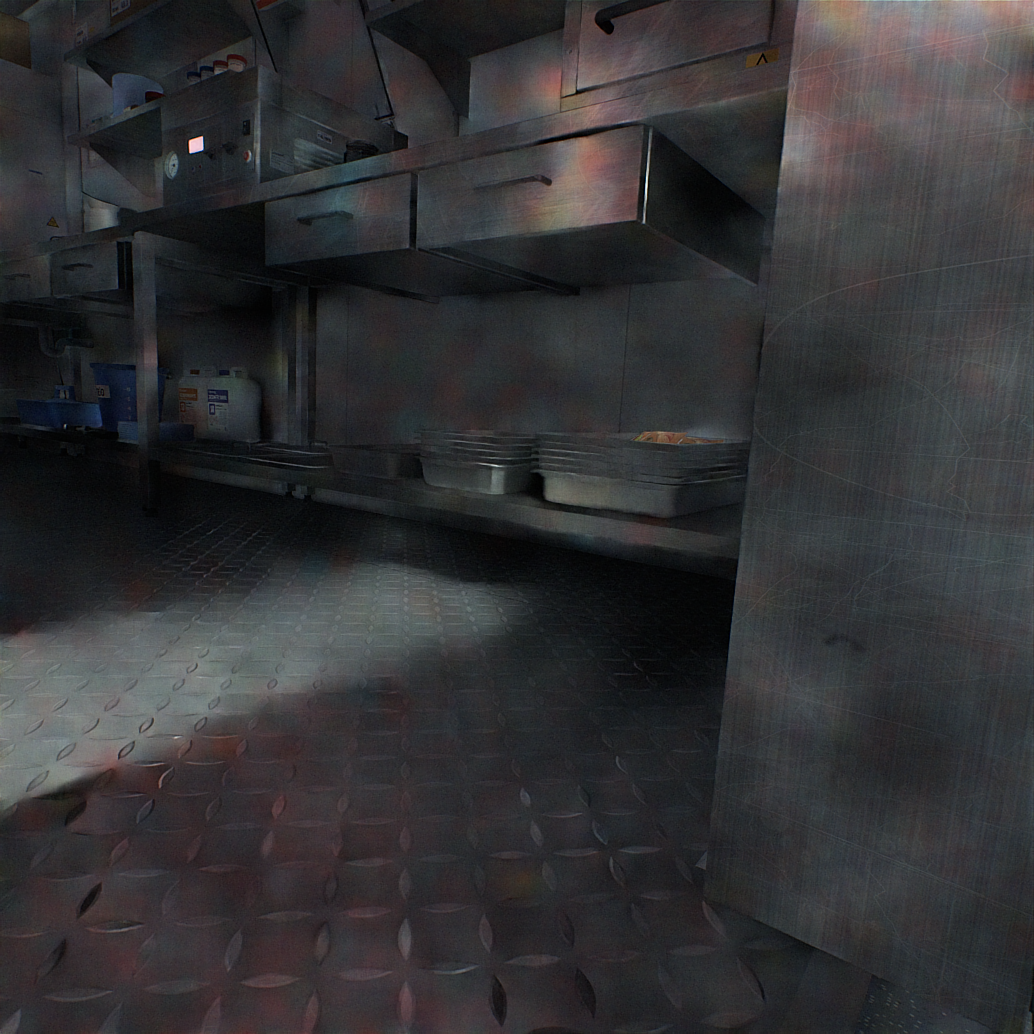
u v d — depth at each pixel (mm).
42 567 1550
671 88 1068
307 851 631
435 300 2174
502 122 2106
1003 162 432
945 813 484
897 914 509
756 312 1722
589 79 1261
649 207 1151
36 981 479
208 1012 462
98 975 487
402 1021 463
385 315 2472
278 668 1050
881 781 507
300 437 2818
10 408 3676
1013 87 425
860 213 480
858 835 520
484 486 1482
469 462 1476
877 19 464
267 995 478
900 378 475
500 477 1464
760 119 1079
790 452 522
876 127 470
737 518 1320
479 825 684
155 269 2321
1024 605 447
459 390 2305
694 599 1577
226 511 2406
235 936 528
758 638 550
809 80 491
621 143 1130
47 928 526
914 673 487
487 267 1575
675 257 1443
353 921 550
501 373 2197
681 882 617
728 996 497
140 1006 464
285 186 1623
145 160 3228
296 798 713
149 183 3255
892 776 502
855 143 478
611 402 1980
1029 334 432
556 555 1973
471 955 522
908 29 454
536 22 1911
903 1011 493
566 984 500
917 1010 494
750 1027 473
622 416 1964
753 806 565
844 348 494
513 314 2149
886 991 509
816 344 505
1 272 2774
